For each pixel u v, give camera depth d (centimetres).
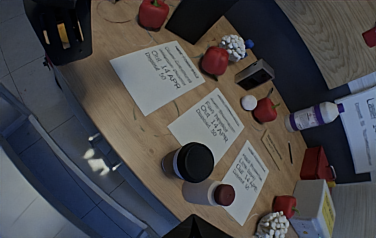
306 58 52.3
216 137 39.9
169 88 36.7
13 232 13.7
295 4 42.1
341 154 60.3
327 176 59.6
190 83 40.5
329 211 44.5
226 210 35.3
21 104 58.8
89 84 27.7
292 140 63.8
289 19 46.8
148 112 32.4
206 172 23.5
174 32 42.7
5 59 75.1
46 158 80.7
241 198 38.8
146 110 32.3
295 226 46.0
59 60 12.3
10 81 75.9
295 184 56.6
